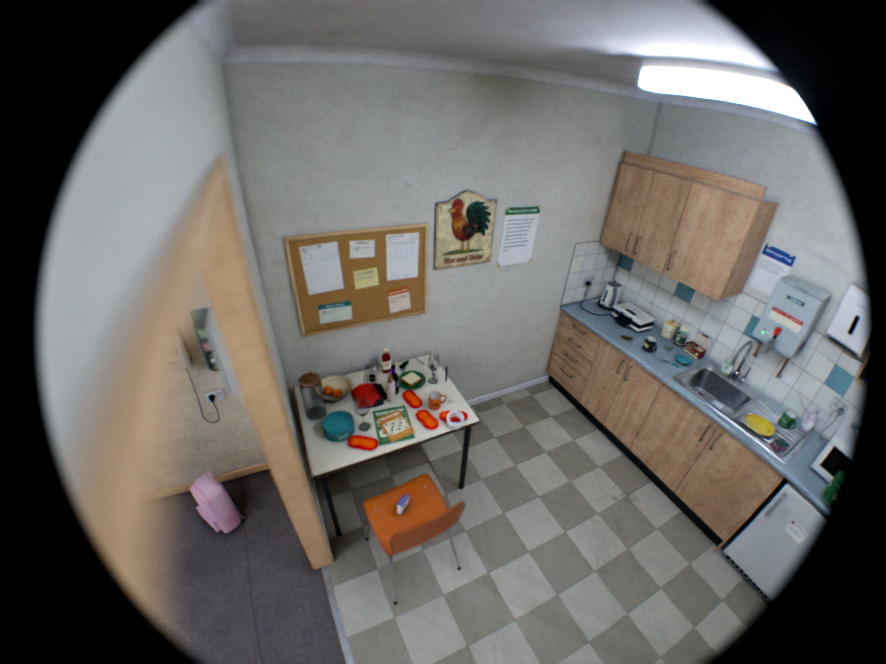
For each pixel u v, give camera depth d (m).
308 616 1.859
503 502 2.562
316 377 2.061
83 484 0.124
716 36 0.689
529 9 0.784
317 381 2.033
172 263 0.313
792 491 1.719
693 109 2.324
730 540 2.303
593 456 2.940
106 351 0.189
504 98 2.032
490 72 1.911
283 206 1.823
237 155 1.606
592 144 2.470
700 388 2.593
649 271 2.978
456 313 2.719
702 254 2.240
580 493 2.644
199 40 0.706
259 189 1.729
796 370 2.079
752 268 2.238
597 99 2.295
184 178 0.476
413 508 2.015
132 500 0.151
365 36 1.256
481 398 3.374
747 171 2.118
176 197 0.418
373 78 1.692
